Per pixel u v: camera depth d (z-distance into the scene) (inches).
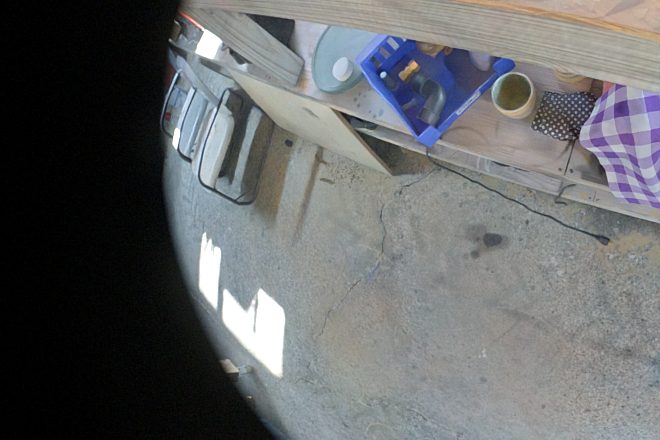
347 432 58.55
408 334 66.23
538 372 64.64
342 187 74.04
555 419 61.98
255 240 70.57
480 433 60.78
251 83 56.92
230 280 67.25
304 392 60.58
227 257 68.96
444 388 63.37
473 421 61.52
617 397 63.16
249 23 27.24
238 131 77.43
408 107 34.94
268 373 60.88
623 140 27.56
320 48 37.32
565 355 65.53
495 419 61.80
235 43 25.95
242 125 78.31
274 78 37.78
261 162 75.90
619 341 66.10
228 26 24.27
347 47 37.13
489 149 34.80
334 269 69.39
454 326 66.90
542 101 35.29
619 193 34.06
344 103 36.41
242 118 79.43
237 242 70.24
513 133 35.12
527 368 64.85
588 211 72.27
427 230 71.70
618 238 70.94
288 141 75.45
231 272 67.90
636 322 66.97
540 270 69.69
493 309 67.84
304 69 37.80
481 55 34.27
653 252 70.16
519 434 60.95
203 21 20.52
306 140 77.03
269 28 34.39
